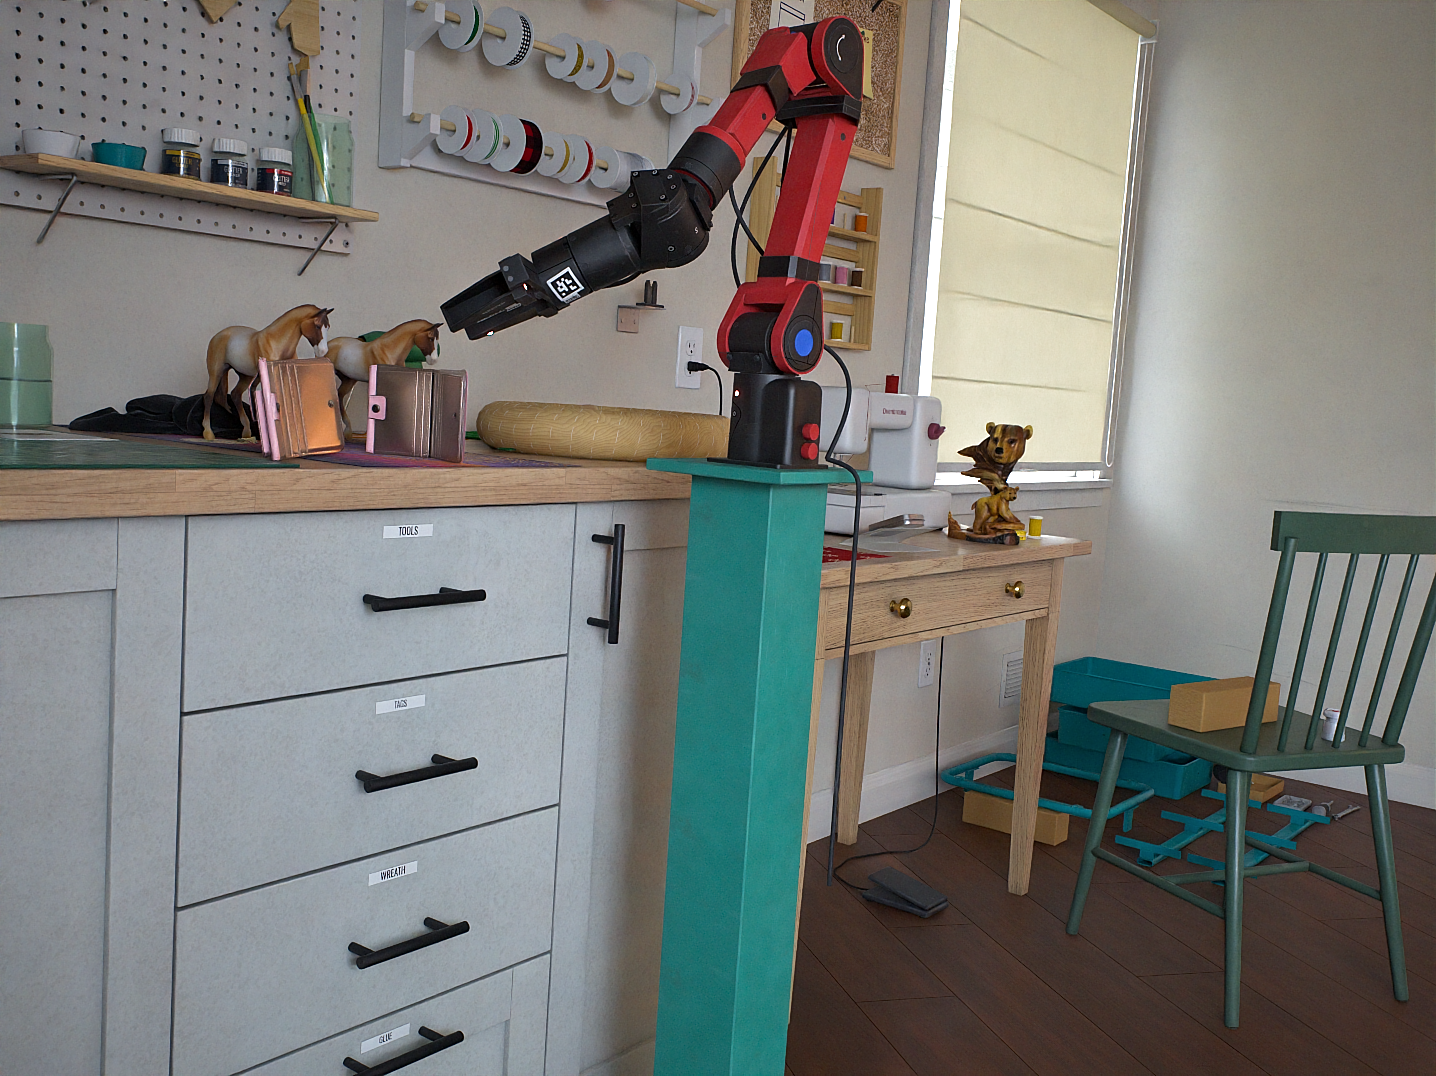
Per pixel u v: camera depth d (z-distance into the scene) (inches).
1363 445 153.52
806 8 109.70
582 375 95.64
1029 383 147.42
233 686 49.56
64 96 64.96
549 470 59.34
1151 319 167.07
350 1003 55.46
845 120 55.62
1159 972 100.98
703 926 56.48
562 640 62.63
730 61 104.21
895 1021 90.07
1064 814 129.50
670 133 99.54
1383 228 151.41
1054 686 154.36
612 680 66.13
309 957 53.60
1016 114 138.46
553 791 63.33
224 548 48.63
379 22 79.35
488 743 59.75
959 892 114.64
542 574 61.14
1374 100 151.43
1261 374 159.70
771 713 55.29
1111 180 157.96
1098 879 120.19
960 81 129.15
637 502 65.58
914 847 125.41
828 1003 92.05
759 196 107.41
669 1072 57.91
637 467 63.94
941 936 104.92
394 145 79.33
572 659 63.30
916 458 111.06
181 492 46.01
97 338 68.57
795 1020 89.24
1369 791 99.54
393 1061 55.45
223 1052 51.05
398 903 56.82
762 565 53.93
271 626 50.51
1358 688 154.92
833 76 53.78
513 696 60.61
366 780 53.90
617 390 98.60
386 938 56.53
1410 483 150.87
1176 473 166.05
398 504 53.16
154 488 45.25
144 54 67.72
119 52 66.75
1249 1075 86.05
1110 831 134.26
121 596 45.85
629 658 66.92
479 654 58.73
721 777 55.59
